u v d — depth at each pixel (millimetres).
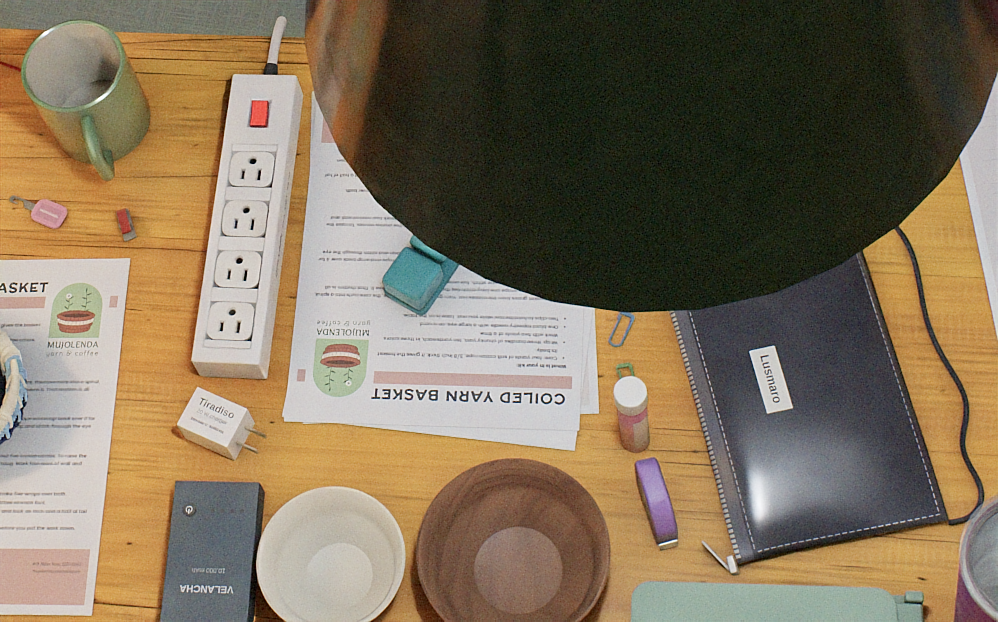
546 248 775
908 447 1511
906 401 1529
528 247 779
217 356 1607
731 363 1551
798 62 710
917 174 780
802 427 1519
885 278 1590
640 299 782
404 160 793
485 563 1529
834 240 774
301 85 1747
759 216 754
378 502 1520
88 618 1560
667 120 718
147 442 1619
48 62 1719
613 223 756
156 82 1770
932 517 1491
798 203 755
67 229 1717
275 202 1662
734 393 1539
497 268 795
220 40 1780
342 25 798
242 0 2194
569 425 1572
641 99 712
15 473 1622
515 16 702
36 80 1707
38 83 1712
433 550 1509
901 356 1559
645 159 731
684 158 730
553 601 1505
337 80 819
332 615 1521
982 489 1499
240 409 1587
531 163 747
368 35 774
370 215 1679
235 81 1720
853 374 1534
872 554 1494
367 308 1642
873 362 1540
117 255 1699
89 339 1666
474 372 1603
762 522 1499
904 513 1493
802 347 1548
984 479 1507
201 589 1533
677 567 1511
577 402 1579
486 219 779
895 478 1501
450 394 1598
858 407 1521
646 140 725
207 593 1532
